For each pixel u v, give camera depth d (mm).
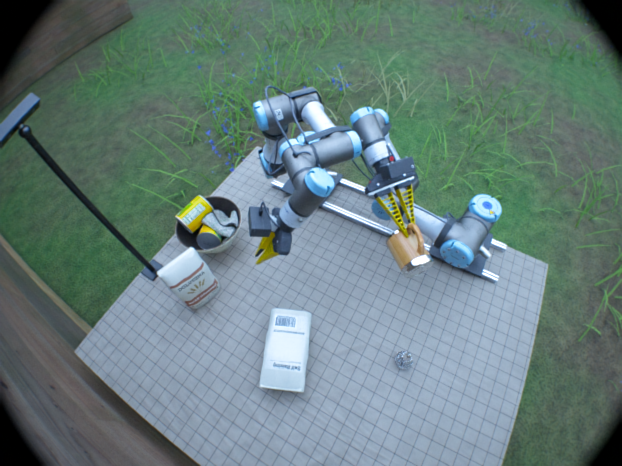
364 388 822
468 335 884
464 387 808
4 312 852
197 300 924
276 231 742
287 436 765
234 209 1041
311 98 786
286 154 674
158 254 1073
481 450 722
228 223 967
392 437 754
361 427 770
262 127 795
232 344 898
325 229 1104
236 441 760
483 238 825
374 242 1067
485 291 955
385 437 755
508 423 750
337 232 1095
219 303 968
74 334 1319
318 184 612
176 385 838
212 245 985
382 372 842
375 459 728
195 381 844
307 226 1114
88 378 935
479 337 879
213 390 830
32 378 626
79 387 809
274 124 801
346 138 686
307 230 1105
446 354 859
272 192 1207
